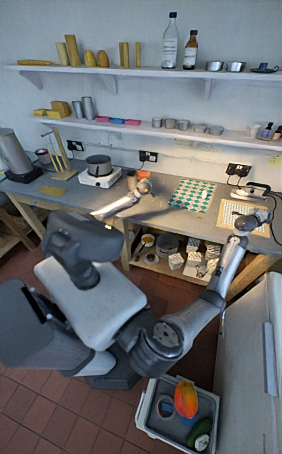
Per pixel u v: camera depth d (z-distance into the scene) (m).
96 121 1.267
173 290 1.719
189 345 0.471
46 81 1.282
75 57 1.020
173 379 1.021
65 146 1.661
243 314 1.098
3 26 1.119
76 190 1.356
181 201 1.257
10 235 1.973
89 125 1.221
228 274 0.676
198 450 0.824
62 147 1.370
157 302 1.641
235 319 1.192
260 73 0.802
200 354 1.368
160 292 1.706
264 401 0.683
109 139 1.461
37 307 0.590
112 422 1.125
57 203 1.283
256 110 1.029
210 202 1.249
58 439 1.077
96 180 1.330
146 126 1.191
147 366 0.405
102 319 0.421
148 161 1.500
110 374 1.093
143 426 0.897
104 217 0.979
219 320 1.534
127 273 1.847
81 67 0.998
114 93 1.154
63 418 1.137
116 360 1.125
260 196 1.224
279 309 0.800
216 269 0.704
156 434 0.850
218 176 1.401
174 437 0.869
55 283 0.484
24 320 0.379
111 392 1.221
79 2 0.934
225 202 1.232
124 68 0.958
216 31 0.859
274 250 0.965
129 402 1.187
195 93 1.061
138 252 1.791
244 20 0.808
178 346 0.424
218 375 1.172
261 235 1.026
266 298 0.901
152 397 0.939
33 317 0.383
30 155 1.773
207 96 0.995
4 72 1.330
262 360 0.774
